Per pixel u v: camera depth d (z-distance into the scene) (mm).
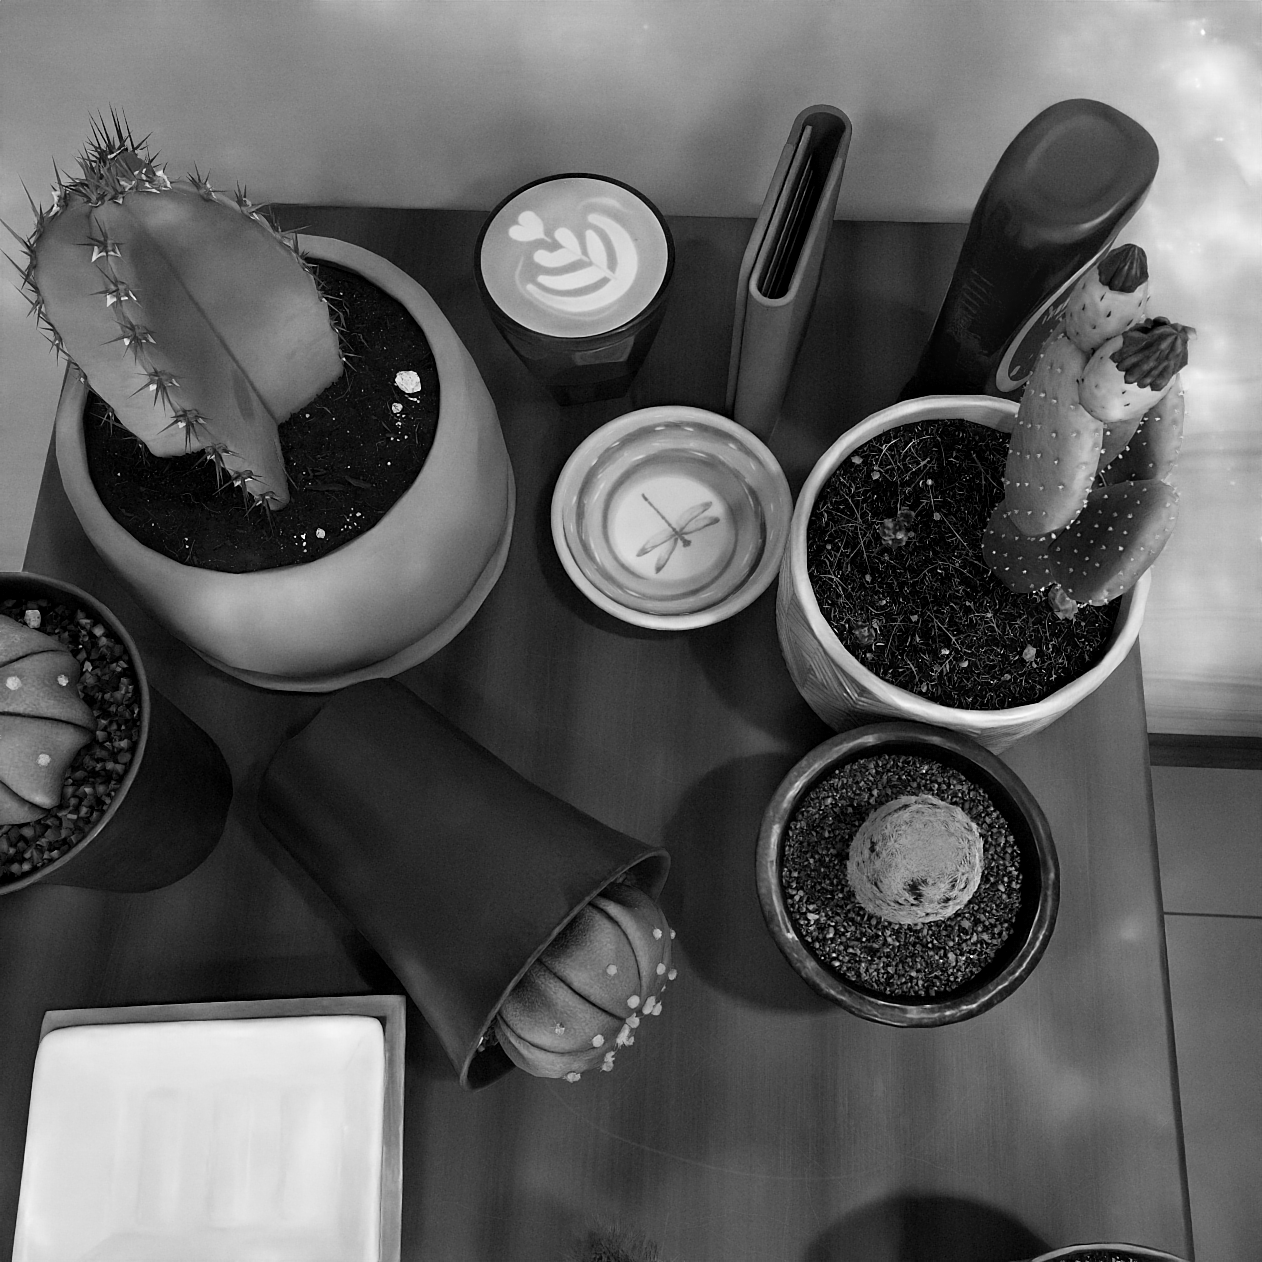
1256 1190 1379
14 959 448
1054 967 441
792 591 404
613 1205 419
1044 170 363
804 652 417
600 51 475
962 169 530
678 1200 419
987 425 427
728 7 452
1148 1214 415
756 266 408
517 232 455
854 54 471
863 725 421
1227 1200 1376
